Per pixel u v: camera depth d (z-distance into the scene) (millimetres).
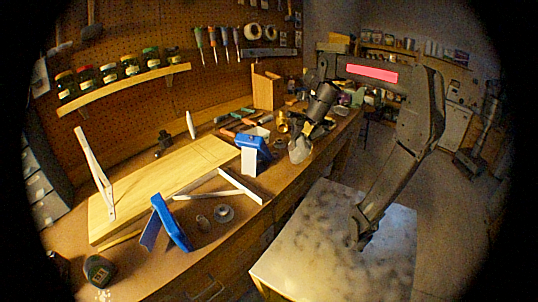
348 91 1070
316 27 1464
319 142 688
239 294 625
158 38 540
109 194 388
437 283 546
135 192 417
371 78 240
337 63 313
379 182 264
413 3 1672
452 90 1631
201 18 644
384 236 377
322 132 474
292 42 1226
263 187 479
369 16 2443
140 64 528
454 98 1633
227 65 877
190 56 694
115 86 409
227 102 980
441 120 159
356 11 2263
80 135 307
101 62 390
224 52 828
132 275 217
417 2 1601
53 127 285
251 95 1110
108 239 274
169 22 541
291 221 466
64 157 347
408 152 198
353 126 1142
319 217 471
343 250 367
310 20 1347
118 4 331
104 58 394
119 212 341
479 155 1344
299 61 1389
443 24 1454
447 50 1563
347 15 1990
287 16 1003
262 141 468
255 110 1047
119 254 250
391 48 2196
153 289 205
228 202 431
